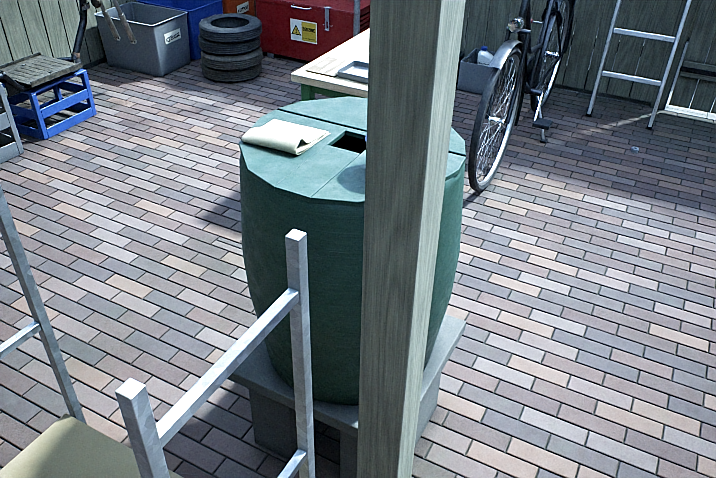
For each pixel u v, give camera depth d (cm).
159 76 435.4
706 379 218.0
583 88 422.3
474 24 435.1
